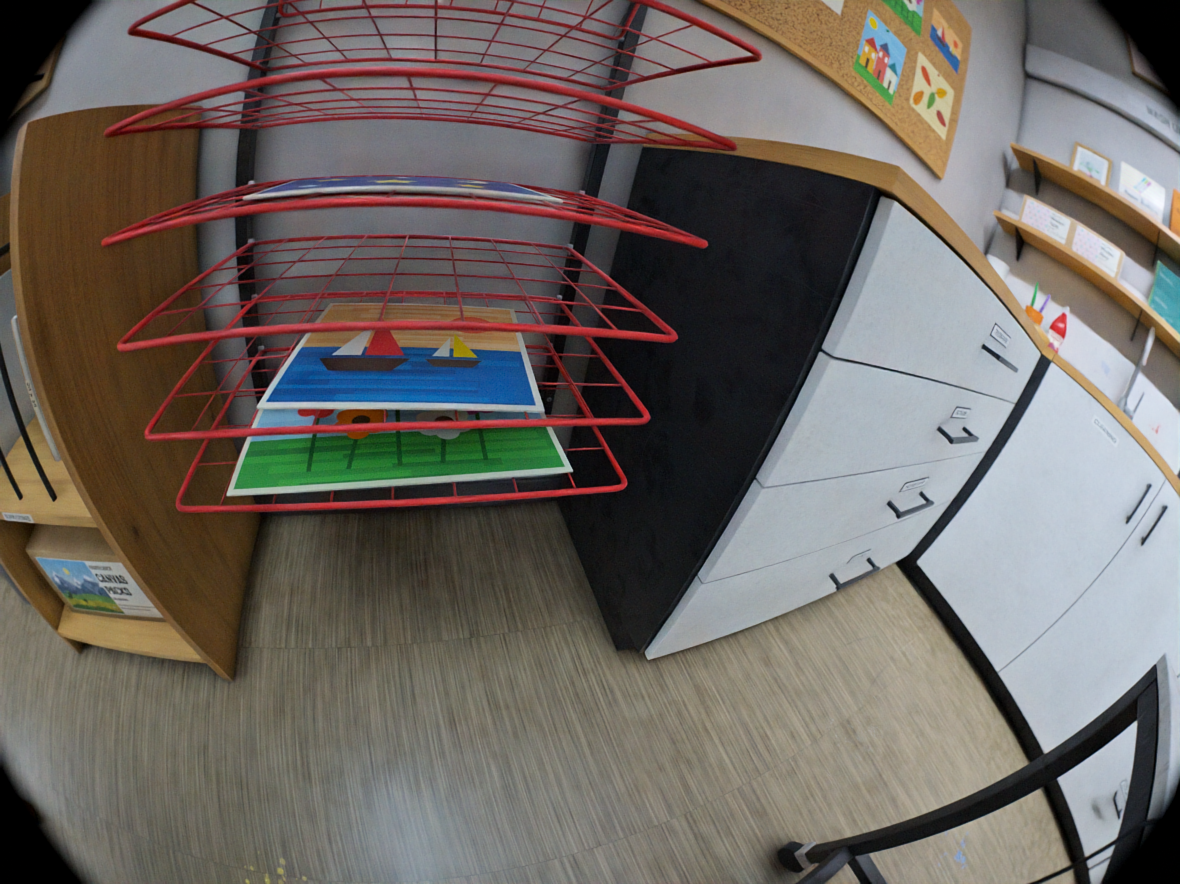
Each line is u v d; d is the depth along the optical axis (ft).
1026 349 1.939
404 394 1.292
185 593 1.384
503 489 3.418
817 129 2.239
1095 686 1.277
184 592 1.376
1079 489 1.890
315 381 1.237
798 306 1.249
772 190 1.266
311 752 1.560
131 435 1.047
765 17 1.539
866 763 2.067
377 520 3.046
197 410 1.703
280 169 1.464
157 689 1.302
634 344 2.304
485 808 1.640
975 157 2.646
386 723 1.877
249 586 2.209
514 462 1.658
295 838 1.102
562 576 3.081
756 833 1.679
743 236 1.445
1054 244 2.353
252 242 1.544
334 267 1.951
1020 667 2.190
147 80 0.579
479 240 2.074
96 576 1.057
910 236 0.965
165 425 1.350
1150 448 1.135
